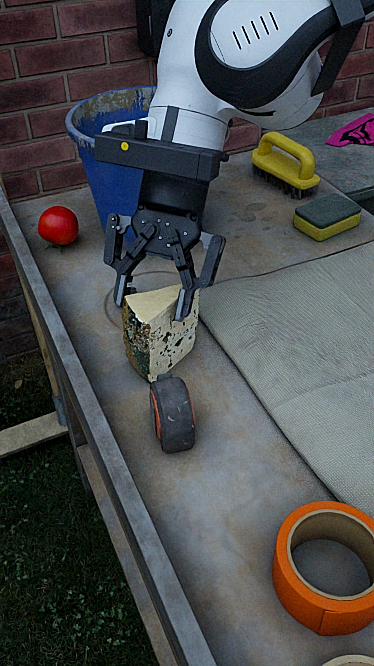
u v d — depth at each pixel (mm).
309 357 726
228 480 608
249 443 643
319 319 787
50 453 1618
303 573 533
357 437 619
